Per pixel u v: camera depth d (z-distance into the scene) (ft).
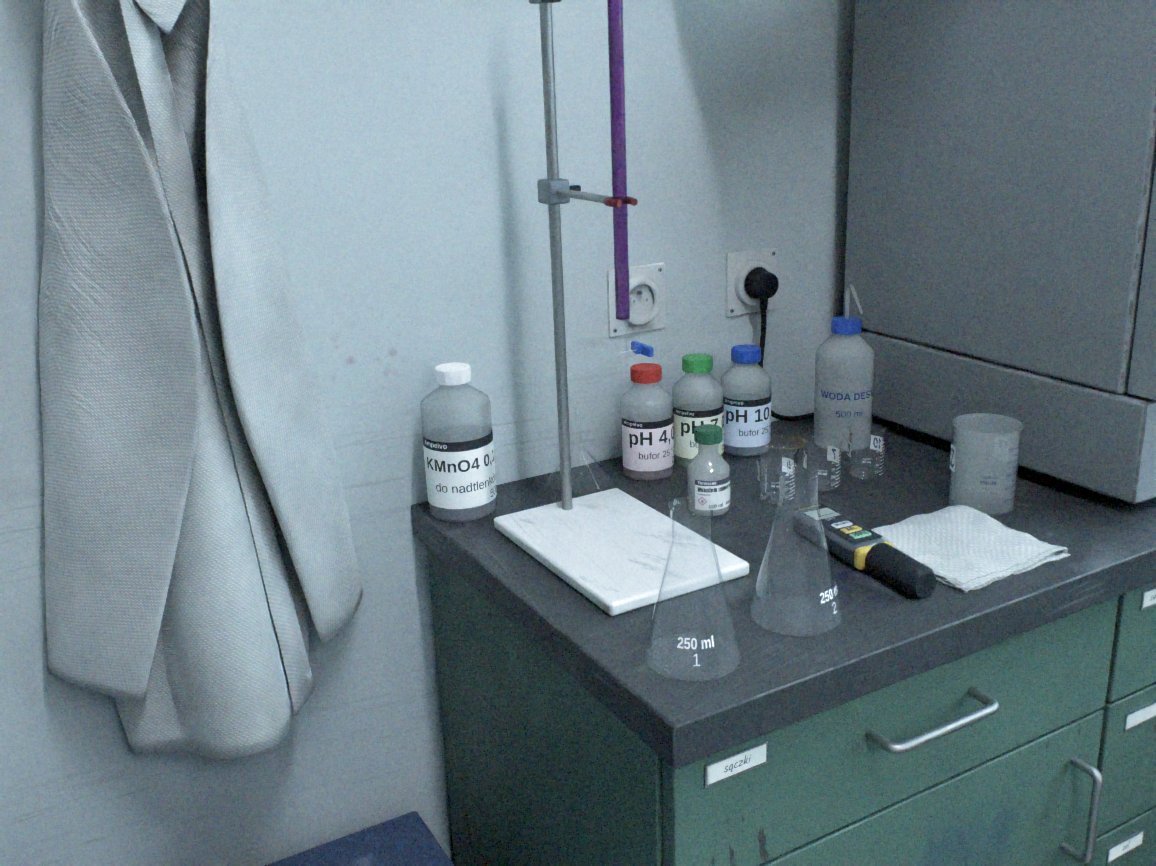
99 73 2.965
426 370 4.156
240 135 3.331
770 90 4.602
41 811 3.861
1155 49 3.472
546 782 3.672
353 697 4.361
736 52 4.472
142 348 3.229
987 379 4.296
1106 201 3.715
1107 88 3.637
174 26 3.322
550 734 3.565
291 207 3.754
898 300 4.628
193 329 3.144
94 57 2.955
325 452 3.811
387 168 3.884
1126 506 3.973
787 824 3.200
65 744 3.843
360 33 3.720
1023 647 3.552
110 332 3.221
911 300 4.565
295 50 3.631
